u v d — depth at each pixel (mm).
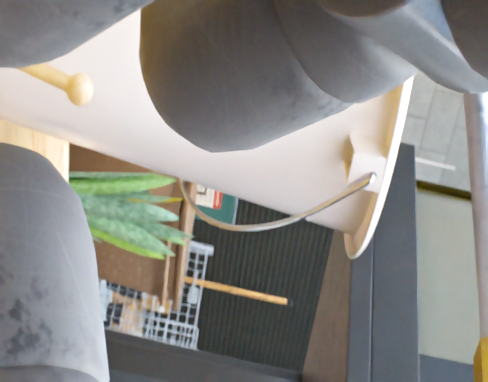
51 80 437
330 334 904
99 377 81
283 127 82
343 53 73
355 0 67
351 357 769
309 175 562
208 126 83
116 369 731
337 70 74
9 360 74
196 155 576
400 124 516
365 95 77
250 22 76
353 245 647
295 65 76
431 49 70
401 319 800
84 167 4362
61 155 972
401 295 816
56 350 76
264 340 8419
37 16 64
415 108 6919
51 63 552
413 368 770
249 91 79
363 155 526
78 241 83
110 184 3754
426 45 70
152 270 4473
